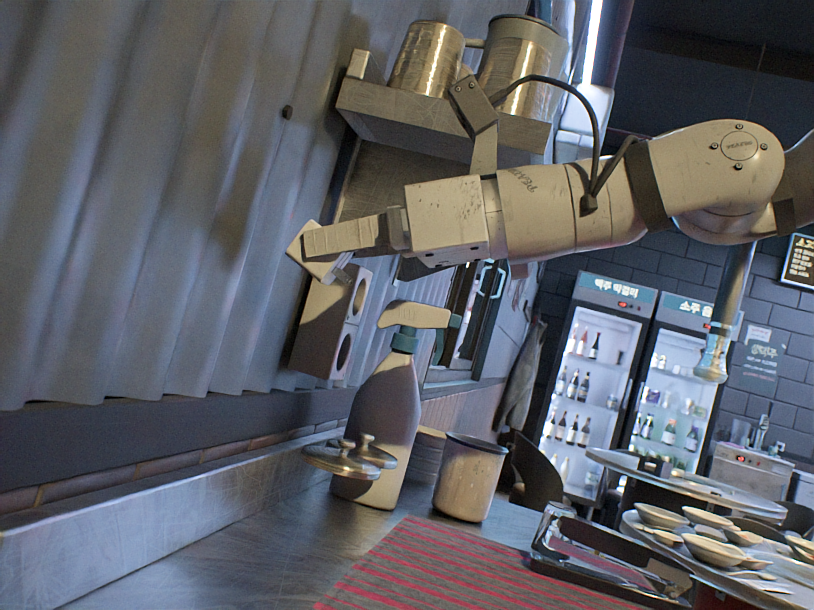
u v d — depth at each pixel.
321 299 0.809
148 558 0.558
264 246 0.690
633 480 4.421
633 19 4.050
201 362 0.616
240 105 0.559
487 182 0.612
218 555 0.624
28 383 0.414
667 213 0.577
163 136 0.477
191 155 0.536
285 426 0.853
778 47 3.919
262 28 0.561
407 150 0.828
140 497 0.522
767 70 3.991
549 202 0.586
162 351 0.546
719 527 2.626
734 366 6.870
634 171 0.580
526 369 5.206
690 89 4.723
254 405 0.743
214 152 0.548
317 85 0.701
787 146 3.832
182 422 0.600
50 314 0.418
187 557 0.601
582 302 6.528
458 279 2.516
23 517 0.416
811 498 6.122
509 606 0.689
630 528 2.278
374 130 0.855
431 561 0.761
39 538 0.420
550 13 2.286
